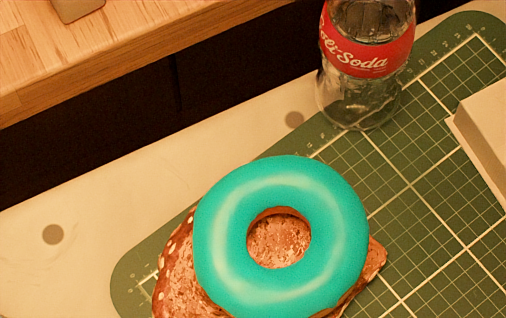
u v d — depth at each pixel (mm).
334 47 600
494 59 704
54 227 667
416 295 647
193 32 689
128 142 1083
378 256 643
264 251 646
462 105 659
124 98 1000
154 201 673
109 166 684
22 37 659
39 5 667
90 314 647
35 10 666
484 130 652
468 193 670
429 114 690
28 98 665
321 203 618
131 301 647
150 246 660
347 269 605
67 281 655
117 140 1069
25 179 1048
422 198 669
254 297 601
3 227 668
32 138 985
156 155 684
